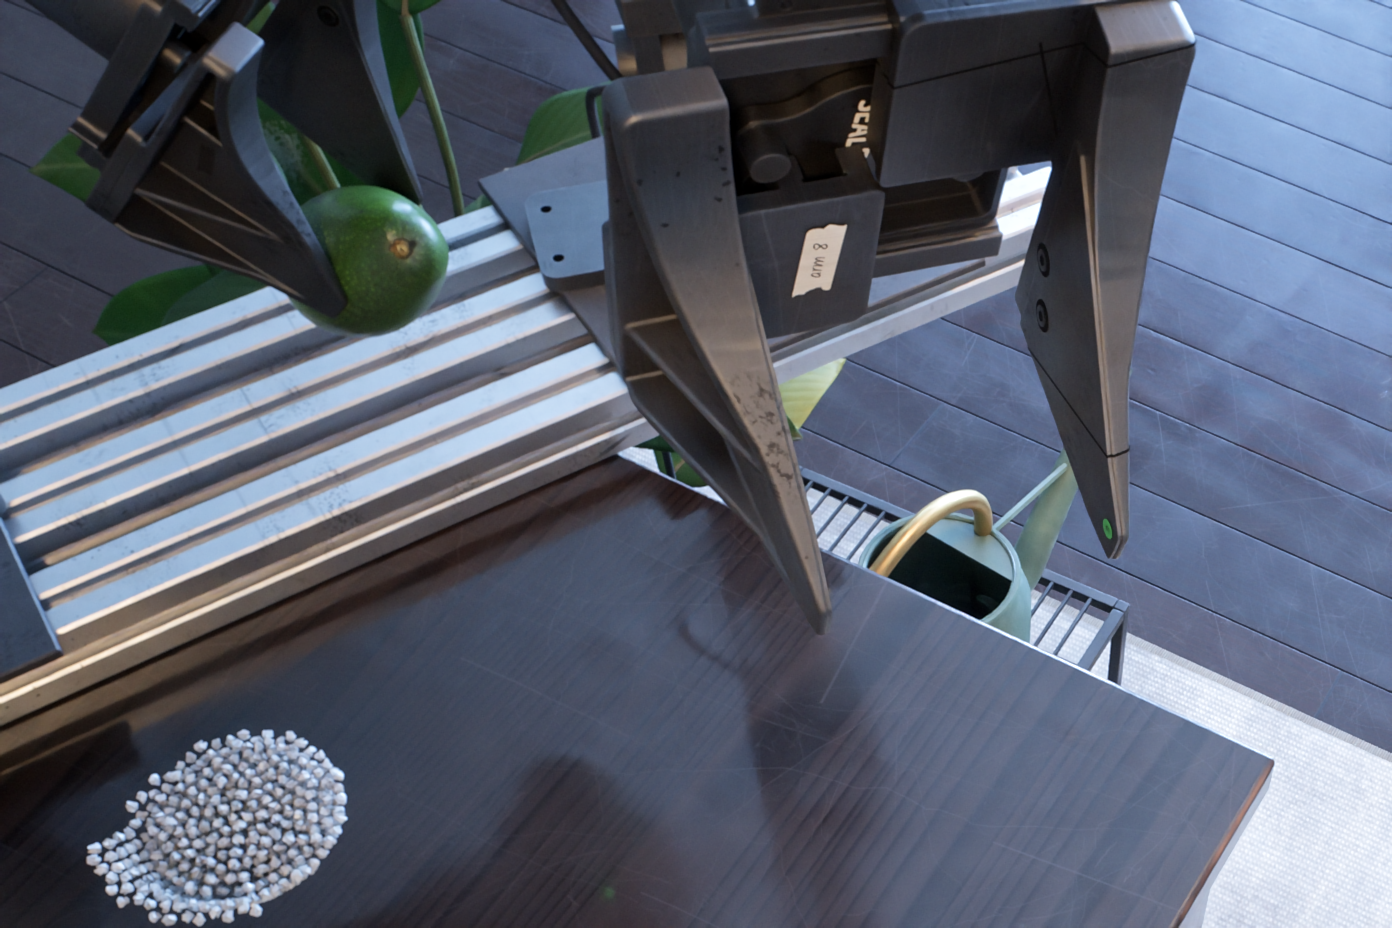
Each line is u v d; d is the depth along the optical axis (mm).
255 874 597
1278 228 2358
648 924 711
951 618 817
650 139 307
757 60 326
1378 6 2695
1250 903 1758
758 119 355
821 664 794
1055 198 387
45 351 1990
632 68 761
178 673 750
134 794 715
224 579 747
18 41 2304
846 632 806
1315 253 2337
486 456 795
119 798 713
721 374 344
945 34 332
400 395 813
